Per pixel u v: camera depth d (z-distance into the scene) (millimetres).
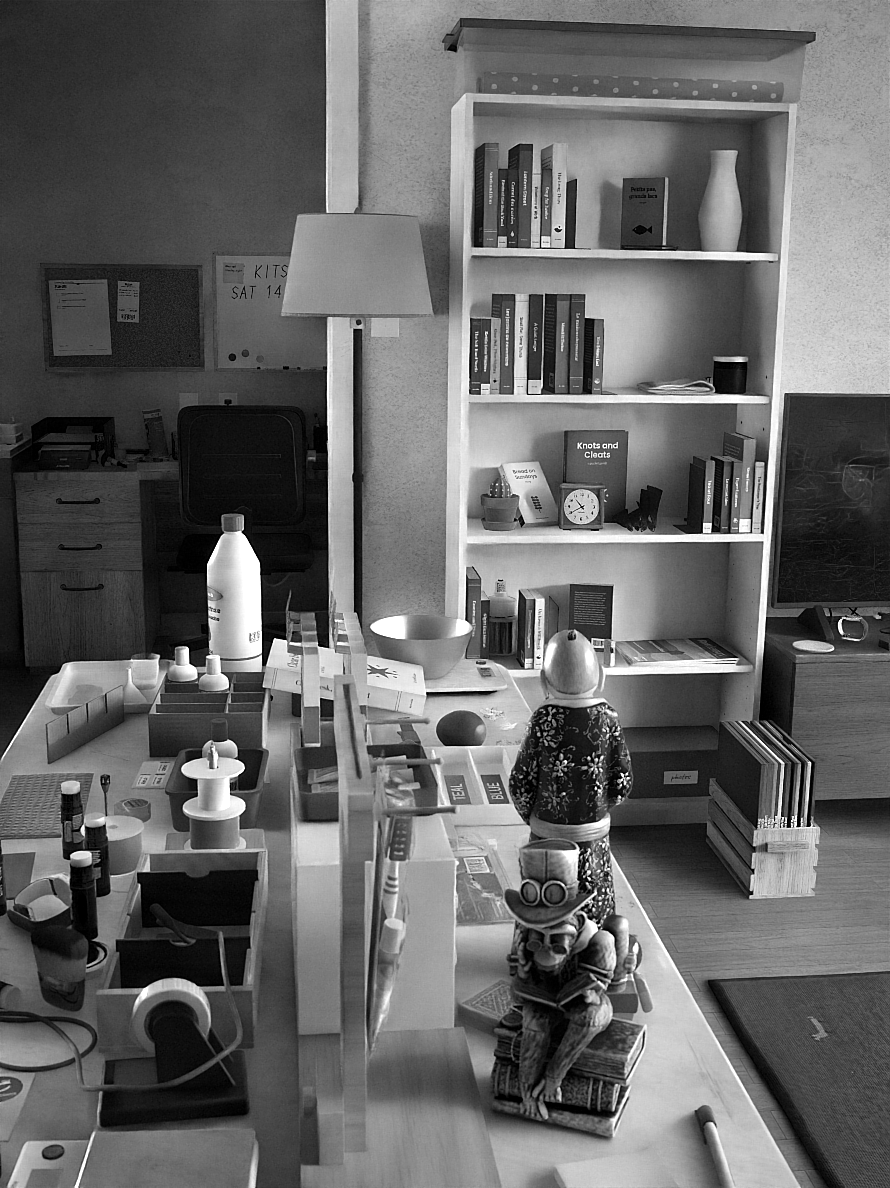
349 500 3563
